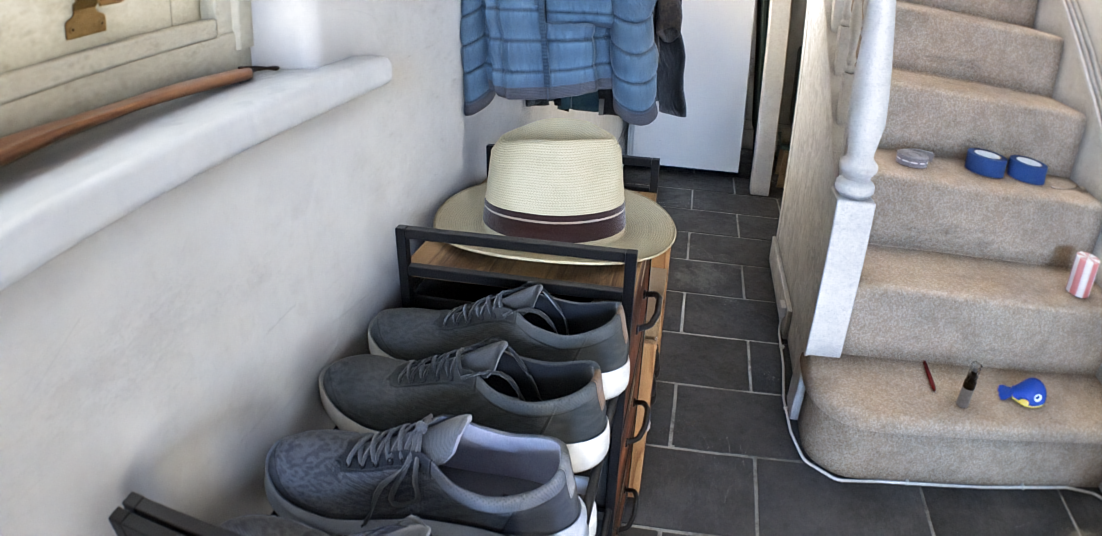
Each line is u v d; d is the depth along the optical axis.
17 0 0.342
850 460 1.407
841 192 1.380
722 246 2.586
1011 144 1.650
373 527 0.512
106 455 0.371
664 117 3.275
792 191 2.168
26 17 0.352
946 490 1.364
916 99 1.659
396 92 0.786
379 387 0.628
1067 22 1.627
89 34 0.413
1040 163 1.577
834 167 1.492
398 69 0.782
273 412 0.588
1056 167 1.644
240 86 0.531
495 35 0.989
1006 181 1.564
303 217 0.615
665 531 1.297
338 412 0.625
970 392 1.310
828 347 1.519
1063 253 1.524
